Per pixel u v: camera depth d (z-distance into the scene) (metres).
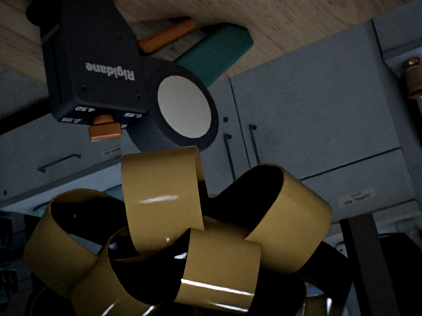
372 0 0.714
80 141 2.645
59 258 0.126
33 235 0.130
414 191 1.904
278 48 0.778
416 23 2.118
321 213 0.126
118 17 0.585
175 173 0.118
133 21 0.657
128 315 0.120
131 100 0.561
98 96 0.539
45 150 2.722
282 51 0.787
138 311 0.120
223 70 0.662
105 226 0.142
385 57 2.125
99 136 0.550
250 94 2.191
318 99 2.078
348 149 2.007
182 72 0.614
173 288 0.131
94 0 0.573
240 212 0.141
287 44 0.772
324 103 2.067
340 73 2.059
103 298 0.121
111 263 0.125
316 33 0.761
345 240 0.133
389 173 1.939
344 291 0.136
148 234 0.120
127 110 0.558
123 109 0.555
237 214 0.141
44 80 0.736
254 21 0.706
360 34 2.049
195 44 0.655
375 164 1.962
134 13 0.644
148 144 0.587
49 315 0.148
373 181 1.957
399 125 2.027
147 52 0.607
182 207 0.119
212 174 2.208
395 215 1.890
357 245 0.131
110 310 0.120
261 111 2.162
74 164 2.640
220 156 2.205
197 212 0.119
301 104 2.102
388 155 1.949
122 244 0.135
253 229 0.121
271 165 0.129
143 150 0.594
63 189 2.705
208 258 0.118
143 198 0.119
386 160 1.949
